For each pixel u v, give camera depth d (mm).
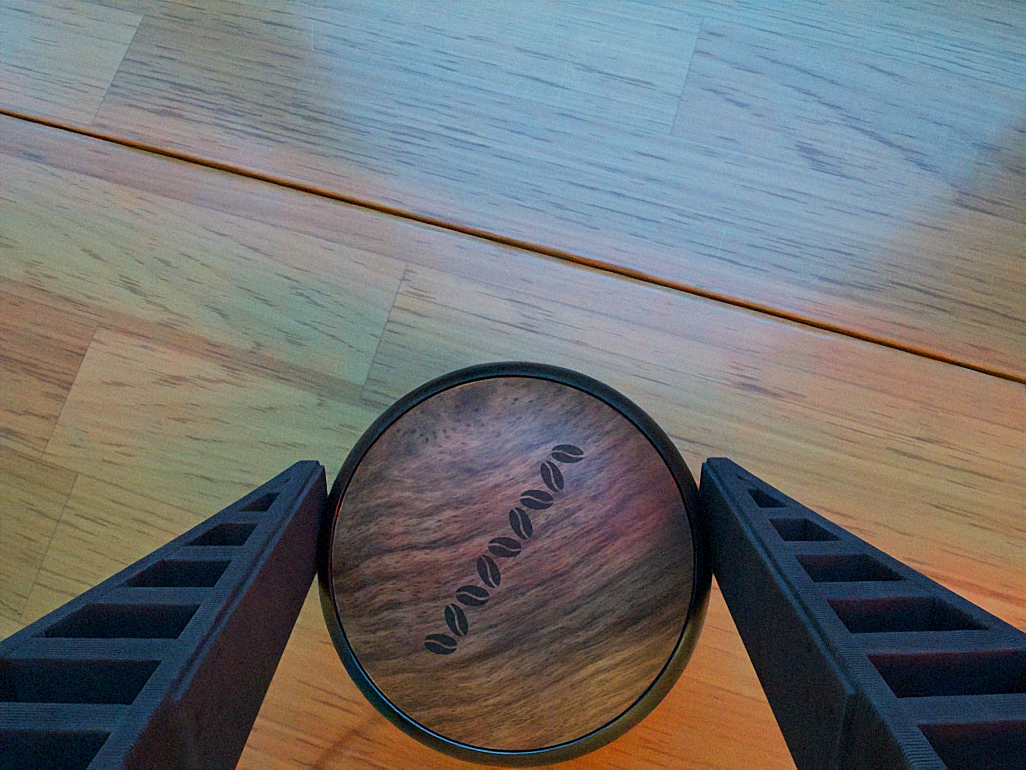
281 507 113
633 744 165
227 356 193
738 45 204
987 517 171
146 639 81
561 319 189
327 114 207
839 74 200
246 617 92
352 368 190
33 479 189
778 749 163
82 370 195
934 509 172
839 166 193
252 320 195
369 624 114
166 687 73
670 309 188
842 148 195
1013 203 188
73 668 78
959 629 86
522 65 207
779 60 202
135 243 202
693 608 115
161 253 201
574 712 109
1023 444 174
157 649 79
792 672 88
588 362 186
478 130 203
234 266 198
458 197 199
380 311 193
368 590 114
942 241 187
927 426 177
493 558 111
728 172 195
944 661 79
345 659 117
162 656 78
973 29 200
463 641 109
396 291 194
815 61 201
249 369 192
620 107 202
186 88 213
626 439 119
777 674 93
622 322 188
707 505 128
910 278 185
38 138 212
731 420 180
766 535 103
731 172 195
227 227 201
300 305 195
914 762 63
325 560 120
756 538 104
